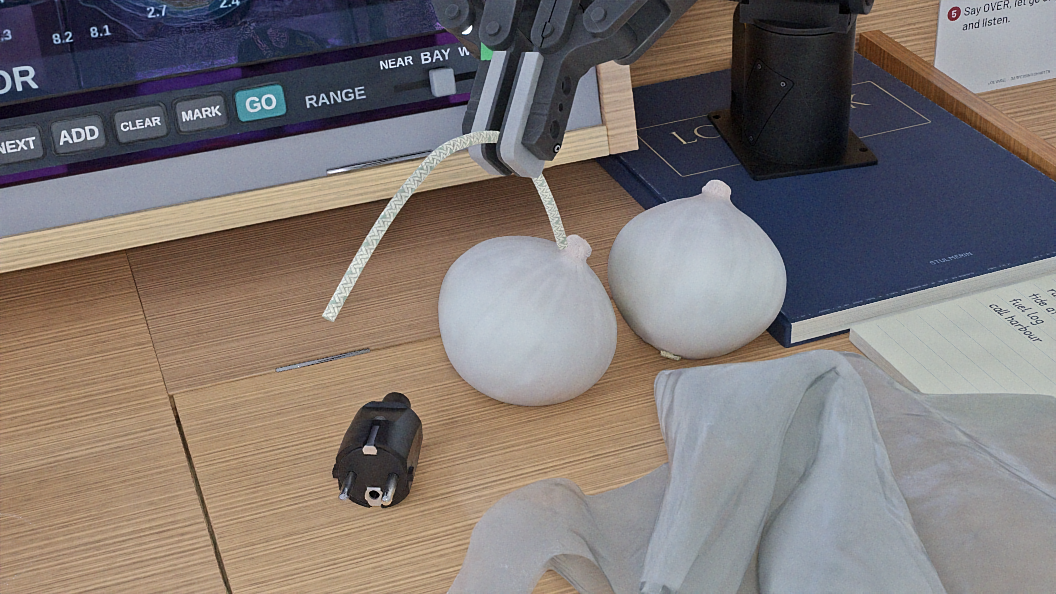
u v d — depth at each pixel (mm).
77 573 706
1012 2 1176
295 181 877
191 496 749
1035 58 1207
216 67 836
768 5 939
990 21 1177
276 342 861
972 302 851
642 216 807
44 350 863
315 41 850
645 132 1025
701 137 1015
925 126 1016
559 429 783
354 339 860
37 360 855
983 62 1193
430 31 867
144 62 825
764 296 788
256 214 869
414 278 913
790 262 878
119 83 823
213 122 840
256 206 868
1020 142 987
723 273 776
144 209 855
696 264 776
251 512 738
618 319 867
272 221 978
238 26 836
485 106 543
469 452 770
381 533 721
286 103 852
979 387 784
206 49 833
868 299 842
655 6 549
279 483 755
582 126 921
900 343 820
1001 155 978
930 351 813
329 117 862
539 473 754
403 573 697
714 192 814
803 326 839
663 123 1035
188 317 886
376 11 856
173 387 828
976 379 790
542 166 551
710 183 816
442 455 769
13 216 835
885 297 845
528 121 538
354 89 863
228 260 939
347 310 886
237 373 837
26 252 836
